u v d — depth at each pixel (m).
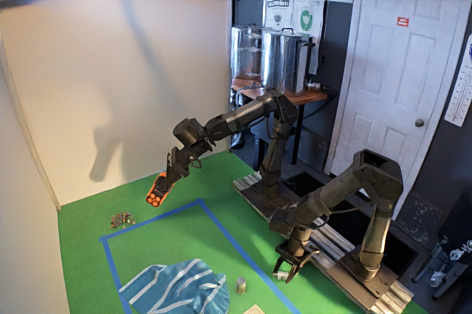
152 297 0.718
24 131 0.793
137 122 1.092
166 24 0.954
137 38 0.917
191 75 1.135
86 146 0.998
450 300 1.419
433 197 1.780
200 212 1.056
